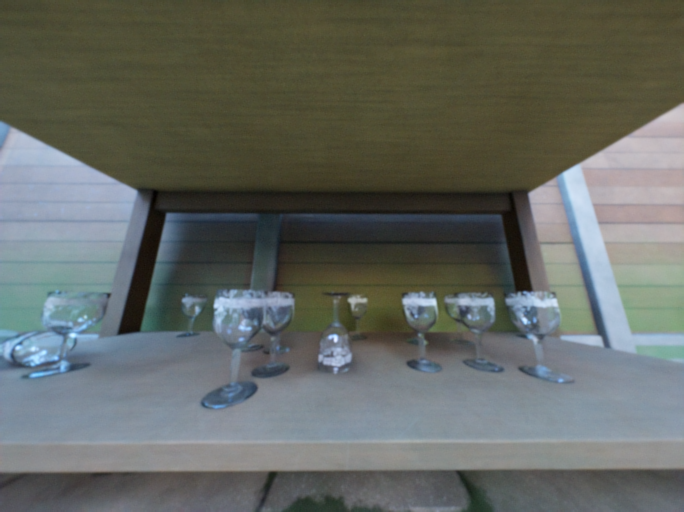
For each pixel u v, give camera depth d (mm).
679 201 859
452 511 248
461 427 174
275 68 339
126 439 159
